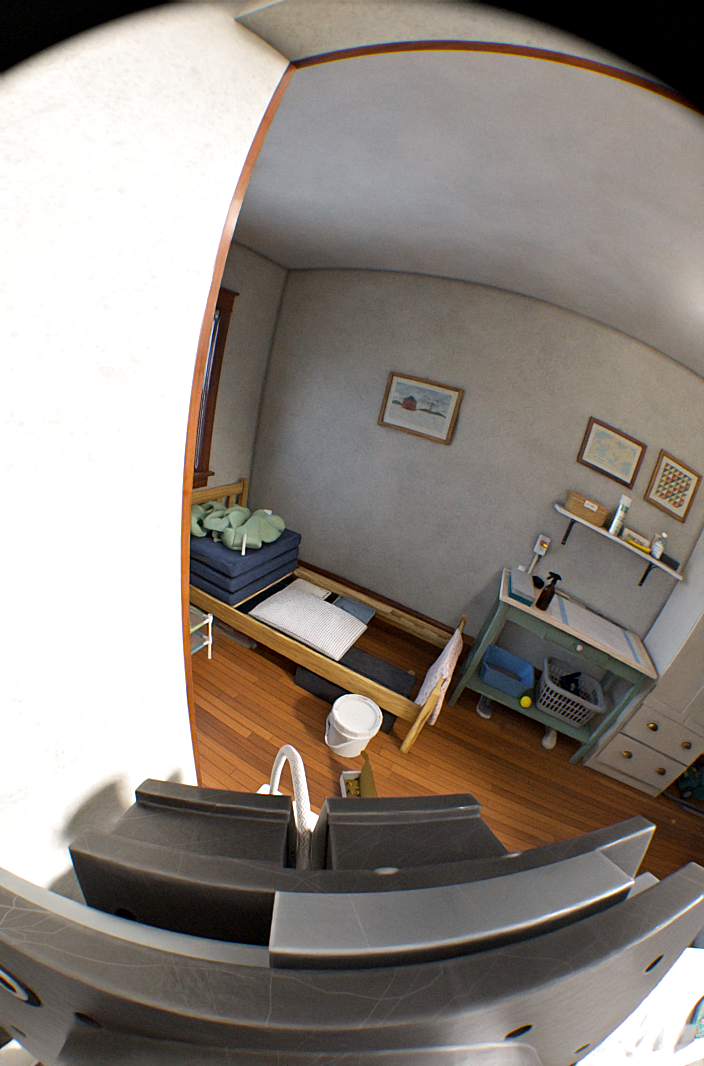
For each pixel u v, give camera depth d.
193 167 0.146
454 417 1.925
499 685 2.098
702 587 1.258
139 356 0.266
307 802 0.123
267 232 1.272
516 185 0.475
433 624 2.592
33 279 0.130
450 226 0.912
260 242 1.416
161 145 0.103
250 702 1.957
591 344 1.307
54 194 0.083
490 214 0.715
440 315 1.663
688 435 1.201
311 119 0.346
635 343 1.147
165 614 0.484
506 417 1.785
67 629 0.337
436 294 1.600
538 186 0.431
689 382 1.050
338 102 0.259
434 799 0.052
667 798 1.667
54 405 0.219
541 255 0.865
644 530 1.597
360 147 0.482
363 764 1.757
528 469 1.855
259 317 1.987
